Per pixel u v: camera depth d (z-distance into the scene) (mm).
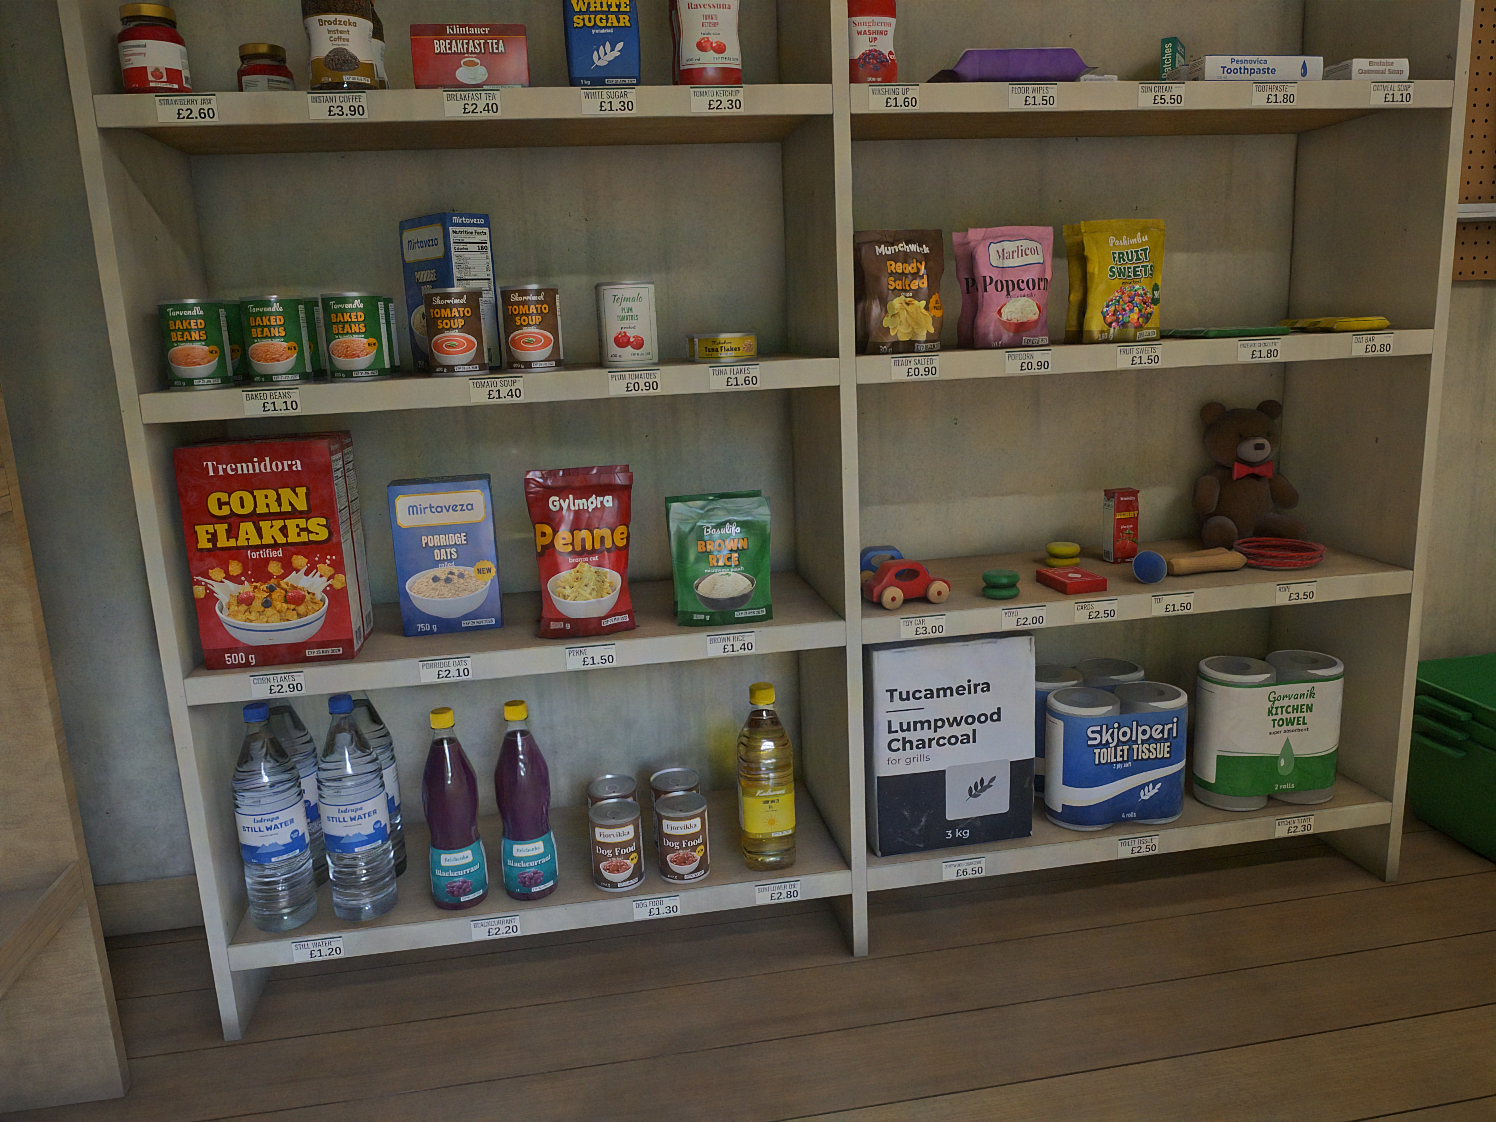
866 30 1432
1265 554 1667
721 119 1461
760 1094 1328
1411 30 1552
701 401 1737
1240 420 1782
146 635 1668
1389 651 1692
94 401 1590
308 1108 1336
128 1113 1339
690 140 1619
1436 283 1545
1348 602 1775
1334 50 1707
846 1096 1318
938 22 1679
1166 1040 1391
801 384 1420
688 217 1677
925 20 1676
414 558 1492
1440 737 1827
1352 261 1706
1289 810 1700
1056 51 1413
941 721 1578
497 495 1714
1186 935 1621
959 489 1838
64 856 1295
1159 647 1961
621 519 1454
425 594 1505
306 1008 1538
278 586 1387
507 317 1382
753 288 1715
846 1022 1457
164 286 1406
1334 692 1677
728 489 1773
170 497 1372
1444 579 2033
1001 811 1629
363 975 1612
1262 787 1694
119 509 1626
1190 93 1427
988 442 1830
